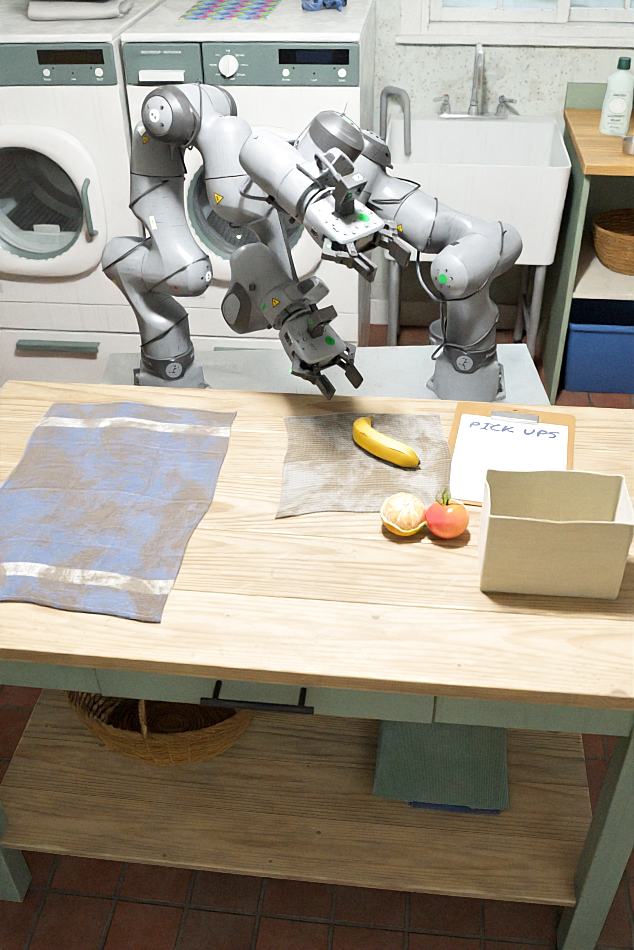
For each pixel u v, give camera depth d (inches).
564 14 123.02
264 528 59.23
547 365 135.78
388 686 49.41
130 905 73.57
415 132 129.46
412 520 57.02
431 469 63.79
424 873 66.33
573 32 122.50
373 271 55.09
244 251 69.23
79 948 70.77
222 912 72.99
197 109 66.57
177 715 77.80
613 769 55.98
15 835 69.34
